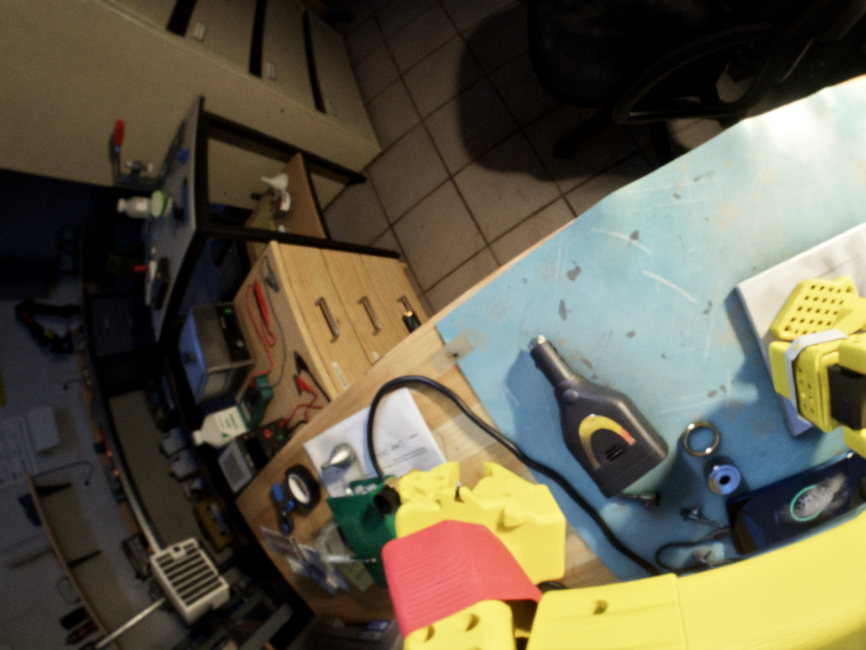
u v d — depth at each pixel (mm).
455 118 1029
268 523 323
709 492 299
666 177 272
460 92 1020
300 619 617
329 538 252
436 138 1036
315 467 306
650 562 307
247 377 521
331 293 641
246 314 507
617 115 621
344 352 609
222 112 360
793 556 51
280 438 489
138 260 796
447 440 299
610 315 284
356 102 944
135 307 688
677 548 305
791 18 969
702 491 299
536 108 1027
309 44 662
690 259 279
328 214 1061
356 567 313
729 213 275
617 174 1049
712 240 277
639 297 282
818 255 266
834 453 295
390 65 999
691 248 278
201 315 380
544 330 285
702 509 301
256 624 335
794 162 269
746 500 290
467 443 299
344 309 670
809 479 287
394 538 260
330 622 310
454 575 59
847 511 291
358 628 295
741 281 280
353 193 1054
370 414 290
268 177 691
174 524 687
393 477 267
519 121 1031
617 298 282
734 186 271
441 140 1037
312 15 688
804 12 300
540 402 291
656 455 242
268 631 331
